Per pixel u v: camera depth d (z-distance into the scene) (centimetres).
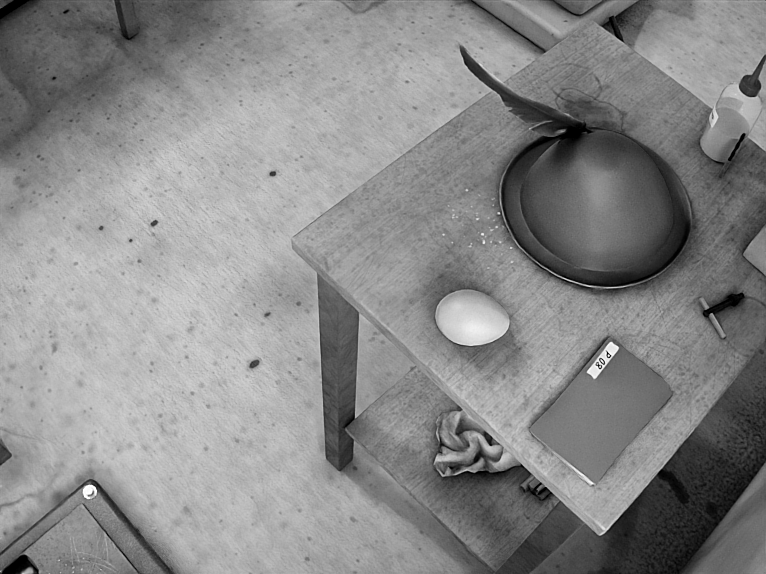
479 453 143.4
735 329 95.9
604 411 89.6
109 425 169.3
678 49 231.6
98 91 212.4
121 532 153.4
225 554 158.2
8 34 222.8
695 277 99.1
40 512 159.2
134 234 191.6
